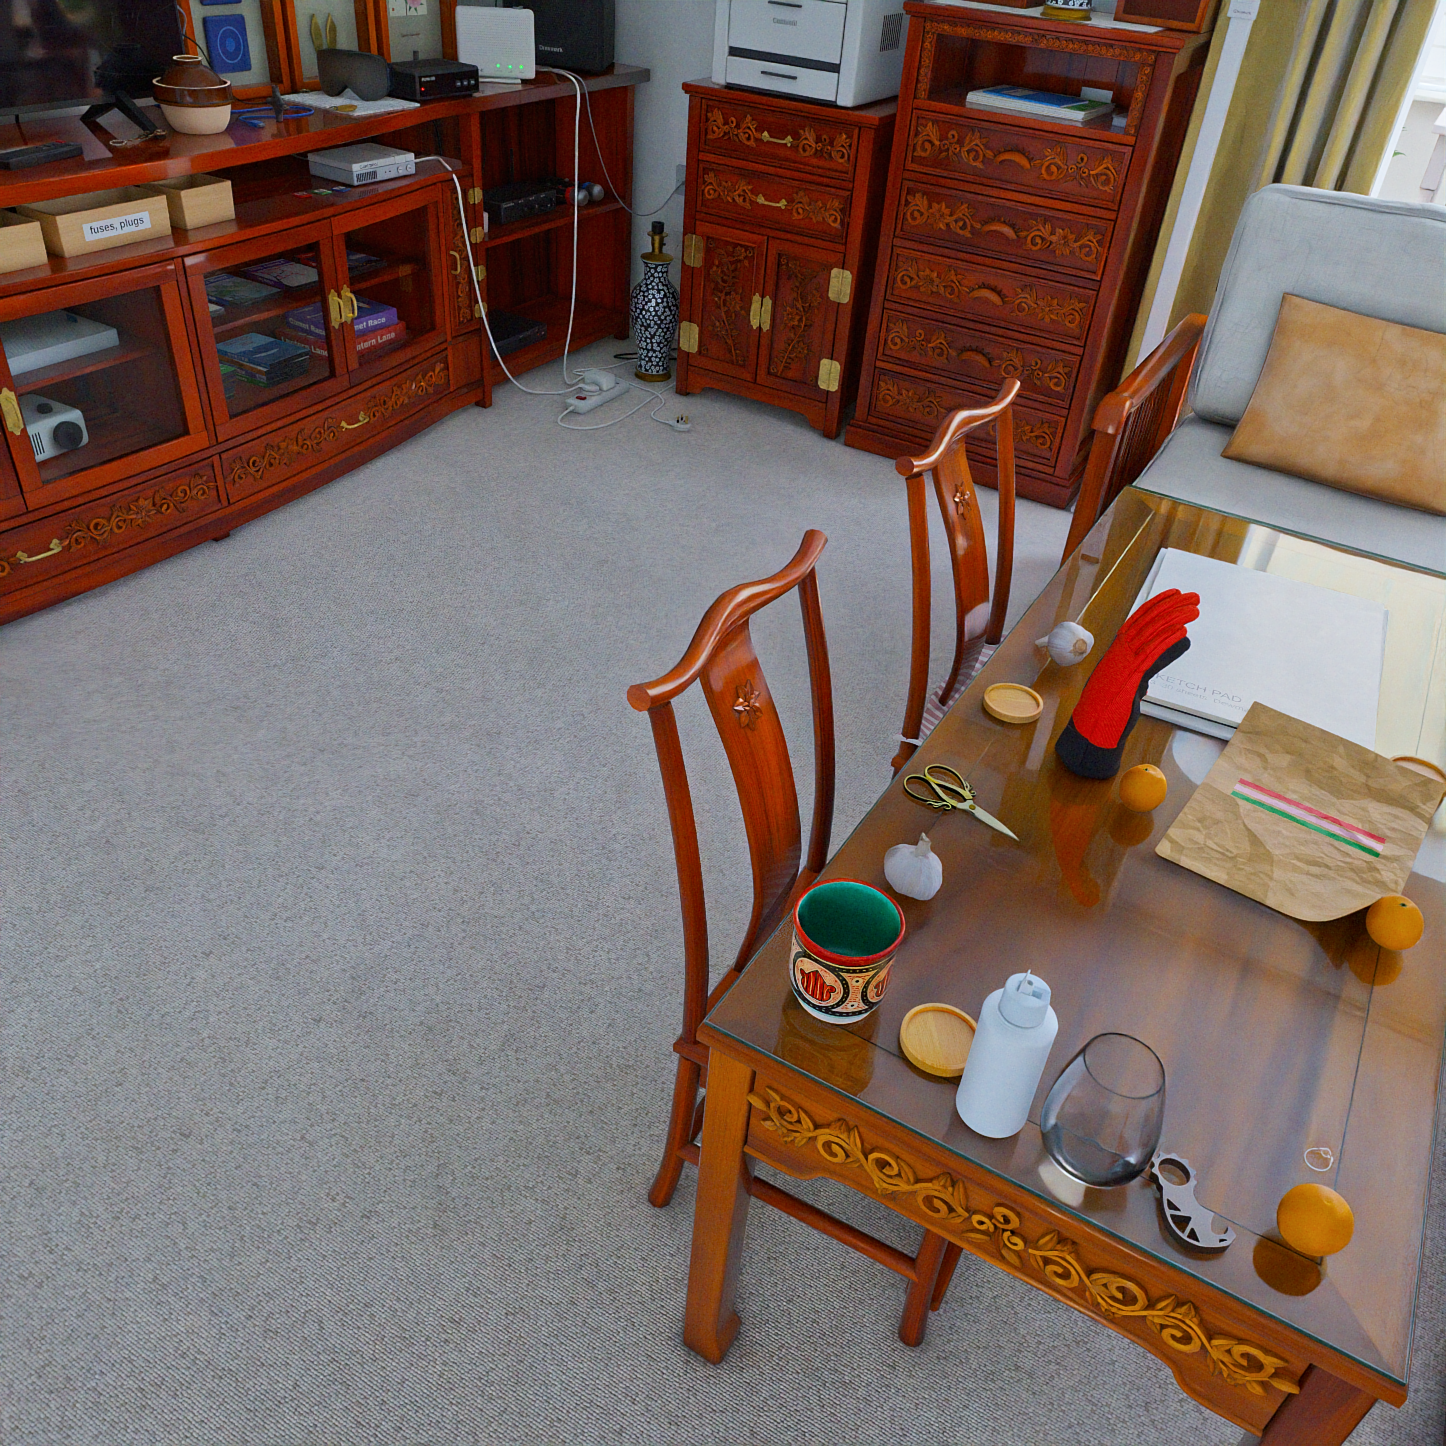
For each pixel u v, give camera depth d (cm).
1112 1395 134.2
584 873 195.2
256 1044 163.8
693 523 297.6
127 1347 130.8
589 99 364.4
